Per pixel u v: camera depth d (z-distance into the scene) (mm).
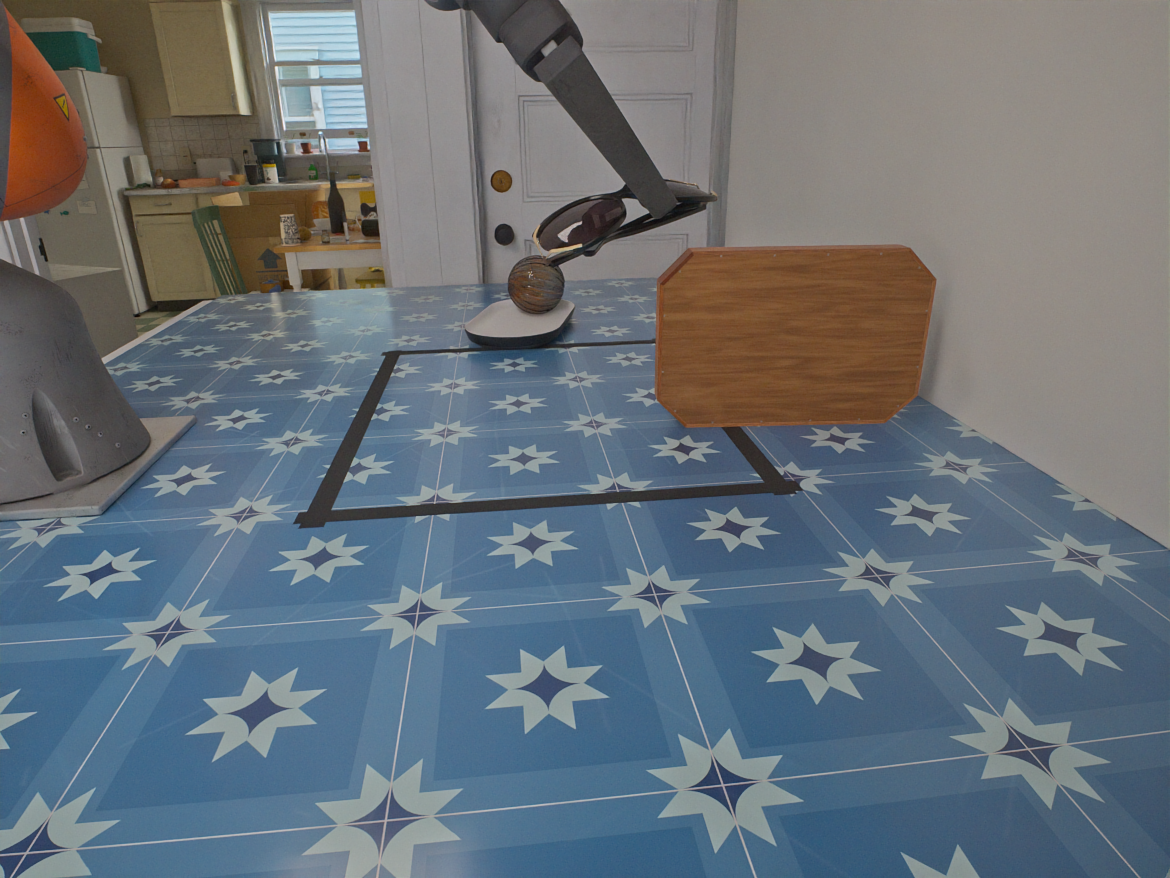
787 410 935
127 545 690
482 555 663
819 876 368
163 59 5108
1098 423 720
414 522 723
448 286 1880
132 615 586
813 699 486
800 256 861
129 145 5336
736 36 1705
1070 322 748
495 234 1993
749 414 937
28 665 530
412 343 1359
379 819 405
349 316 1581
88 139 4857
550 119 1959
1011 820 395
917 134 1001
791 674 509
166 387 1142
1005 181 832
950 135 928
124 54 5340
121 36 5295
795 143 1411
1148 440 663
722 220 1870
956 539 672
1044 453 797
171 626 572
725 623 564
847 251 858
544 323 1417
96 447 804
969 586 602
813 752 444
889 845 383
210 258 3376
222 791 424
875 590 600
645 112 1979
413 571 640
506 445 899
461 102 1817
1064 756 435
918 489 768
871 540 674
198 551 677
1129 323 676
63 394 780
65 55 4837
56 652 543
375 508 751
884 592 597
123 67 5371
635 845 387
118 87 5210
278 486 804
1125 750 437
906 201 1039
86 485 789
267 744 457
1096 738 447
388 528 712
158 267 5374
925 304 884
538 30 438
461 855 384
